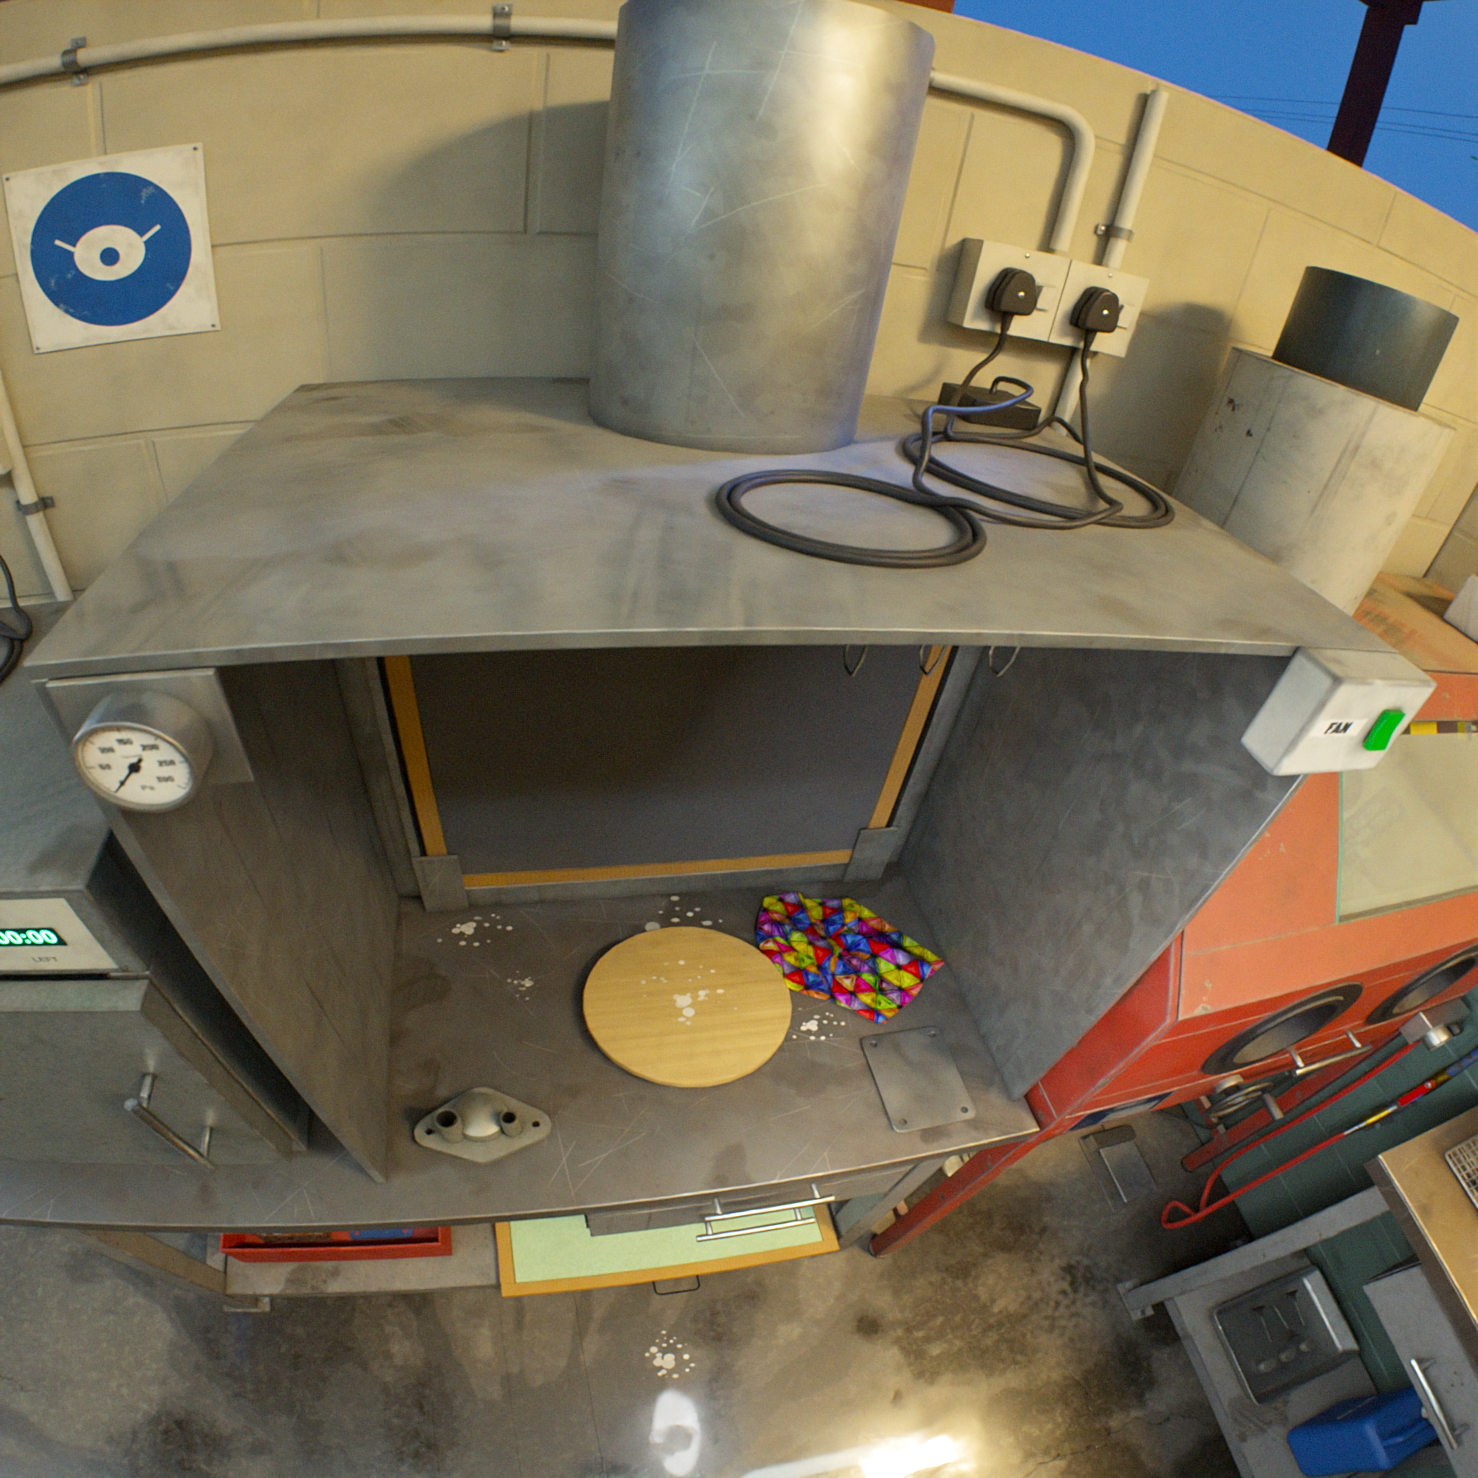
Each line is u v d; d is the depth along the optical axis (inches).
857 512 19.16
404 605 13.35
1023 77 22.54
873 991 42.17
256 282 23.73
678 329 19.58
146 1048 20.59
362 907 34.49
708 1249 53.75
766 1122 35.77
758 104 14.96
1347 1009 35.78
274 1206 29.13
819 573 15.97
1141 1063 31.97
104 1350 44.18
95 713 11.30
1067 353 32.16
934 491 20.48
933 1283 59.24
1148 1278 59.78
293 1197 29.63
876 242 18.83
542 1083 36.03
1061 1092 35.51
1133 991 30.65
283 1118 28.72
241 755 13.25
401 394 25.32
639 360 20.69
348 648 12.43
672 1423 48.53
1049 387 33.37
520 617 13.35
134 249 21.25
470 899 43.33
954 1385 52.20
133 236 20.89
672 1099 36.22
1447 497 41.87
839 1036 39.97
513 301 26.77
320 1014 26.05
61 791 19.35
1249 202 26.98
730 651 34.81
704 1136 34.88
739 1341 54.29
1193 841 25.77
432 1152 32.48
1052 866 34.19
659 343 20.04
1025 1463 46.91
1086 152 24.44
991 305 28.08
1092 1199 66.05
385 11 17.53
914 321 30.18
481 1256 51.69
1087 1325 56.36
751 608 14.42
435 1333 51.66
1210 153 25.20
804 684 37.01
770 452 22.27
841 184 16.82
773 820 43.68
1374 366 23.64
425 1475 42.70
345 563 14.46
